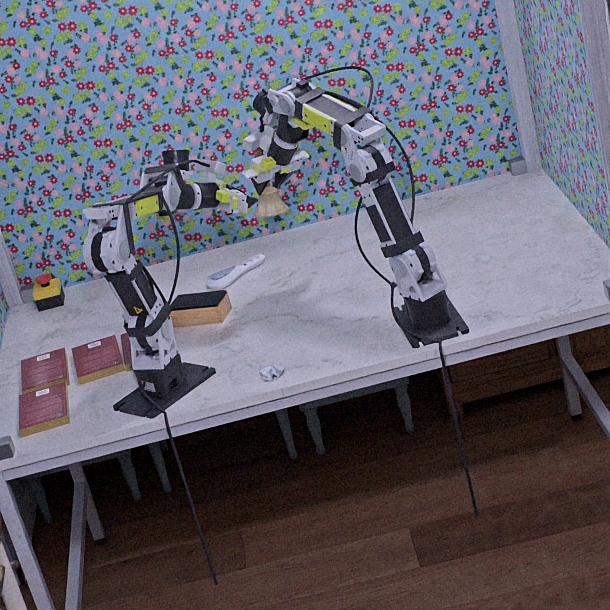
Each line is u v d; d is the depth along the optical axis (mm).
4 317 3811
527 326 3118
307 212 3925
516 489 3976
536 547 3719
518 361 4318
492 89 3843
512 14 3729
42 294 3809
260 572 3906
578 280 3246
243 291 3632
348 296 3458
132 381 3317
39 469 3145
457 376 4321
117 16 3669
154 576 4009
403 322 3238
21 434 3191
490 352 3145
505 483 4015
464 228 3663
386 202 3155
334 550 3917
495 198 3794
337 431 4491
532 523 3816
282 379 3150
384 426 4451
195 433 4694
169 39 3705
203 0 3675
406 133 3866
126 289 3100
